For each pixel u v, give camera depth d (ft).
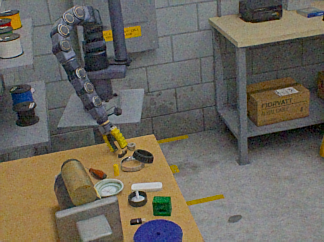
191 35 12.306
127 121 6.900
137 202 5.167
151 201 5.272
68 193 4.828
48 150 12.733
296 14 11.831
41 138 6.739
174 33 12.191
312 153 12.033
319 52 13.262
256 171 11.569
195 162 12.142
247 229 9.821
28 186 5.733
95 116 6.012
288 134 12.931
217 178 11.459
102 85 7.089
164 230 4.714
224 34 11.228
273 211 10.238
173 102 12.941
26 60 6.322
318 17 11.475
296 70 13.336
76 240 4.551
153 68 12.442
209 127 13.469
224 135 13.180
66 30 5.946
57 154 6.320
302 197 10.561
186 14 12.063
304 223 9.828
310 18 11.462
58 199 4.965
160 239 4.610
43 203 5.413
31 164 6.160
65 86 12.149
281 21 11.456
